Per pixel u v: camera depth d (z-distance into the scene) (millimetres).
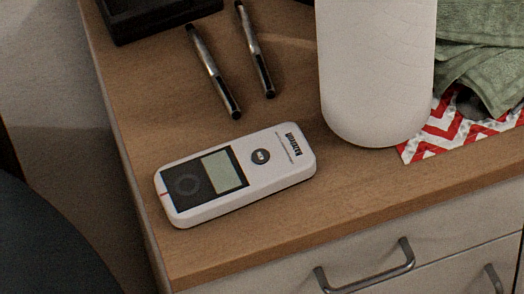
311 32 1368
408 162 1253
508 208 1359
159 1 1337
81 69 1527
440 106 1300
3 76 1479
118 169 1697
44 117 1561
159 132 1272
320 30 1173
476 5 1312
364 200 1224
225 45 1352
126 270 1882
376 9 1102
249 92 1310
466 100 1295
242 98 1305
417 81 1206
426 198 1238
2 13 1407
